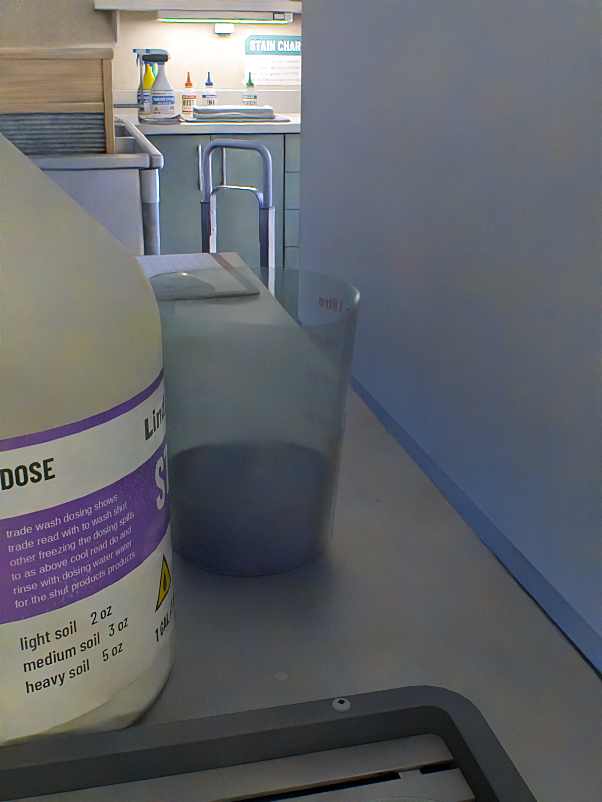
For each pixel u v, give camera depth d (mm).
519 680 403
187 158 3500
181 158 3495
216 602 459
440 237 910
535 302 738
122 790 319
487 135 794
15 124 2168
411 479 594
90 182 2258
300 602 460
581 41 642
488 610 455
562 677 406
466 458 893
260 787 321
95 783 320
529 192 732
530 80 715
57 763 313
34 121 2179
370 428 673
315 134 1305
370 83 1068
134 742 322
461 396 893
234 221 3629
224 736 327
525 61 720
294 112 4085
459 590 471
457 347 893
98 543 323
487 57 781
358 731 341
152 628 363
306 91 1332
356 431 667
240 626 440
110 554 329
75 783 318
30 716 325
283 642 428
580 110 651
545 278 719
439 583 478
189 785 322
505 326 792
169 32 3869
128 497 331
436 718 345
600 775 349
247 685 398
